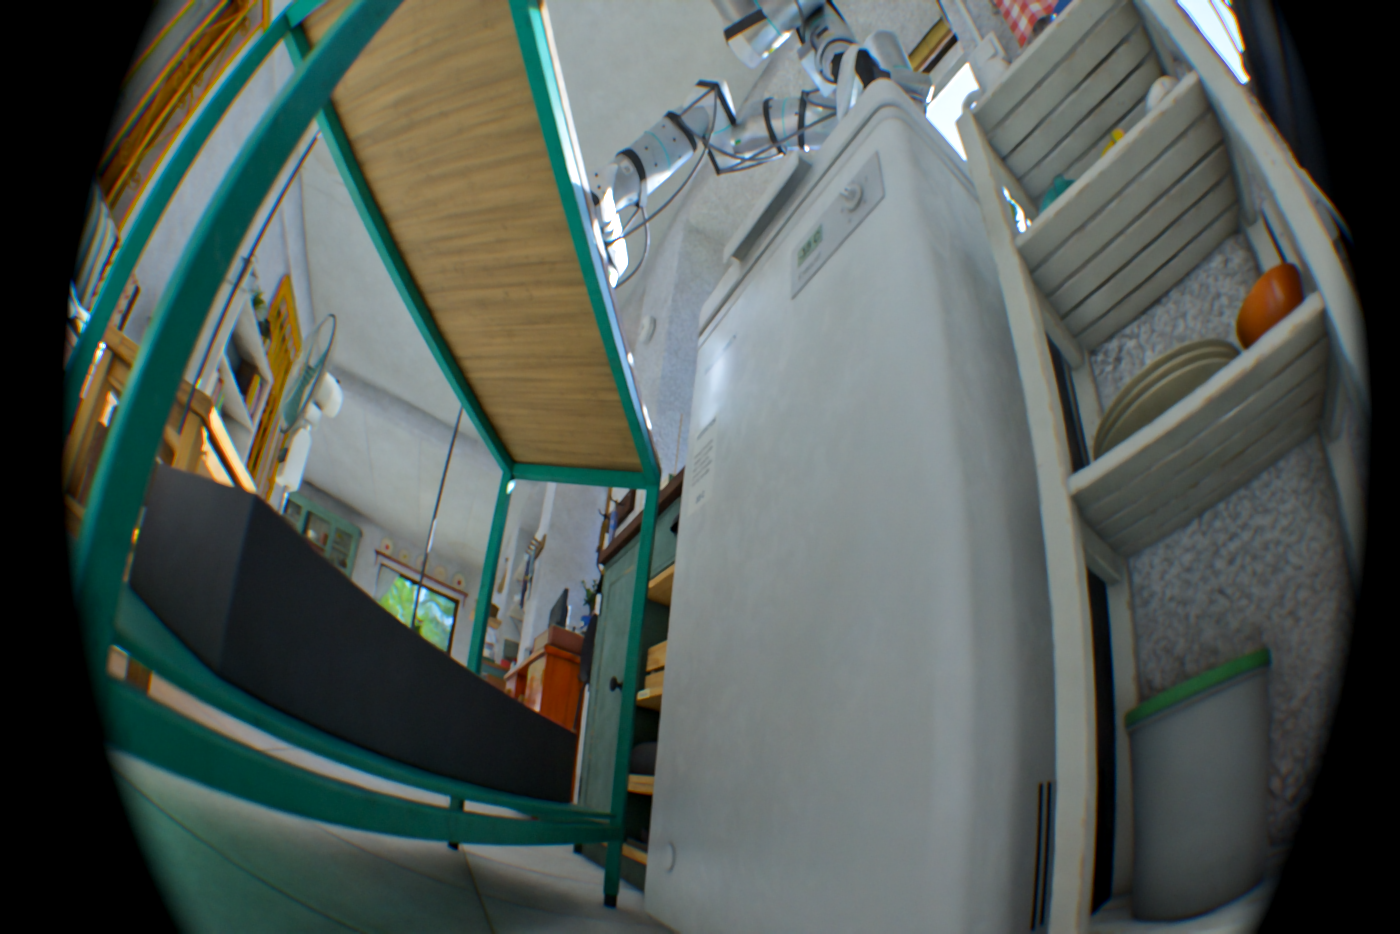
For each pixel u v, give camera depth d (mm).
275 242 2483
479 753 523
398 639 395
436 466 5259
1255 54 286
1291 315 179
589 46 2077
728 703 592
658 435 2110
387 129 561
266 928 194
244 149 165
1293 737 202
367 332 3677
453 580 7437
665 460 2091
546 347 883
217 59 1227
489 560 1095
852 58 818
